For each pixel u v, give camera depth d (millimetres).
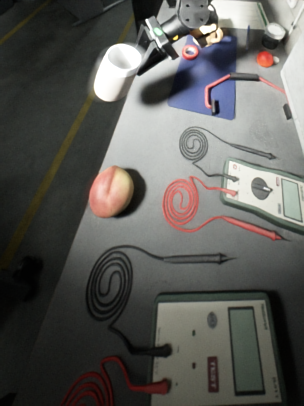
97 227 402
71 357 298
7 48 1792
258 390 268
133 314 329
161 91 637
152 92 633
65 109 1411
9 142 1237
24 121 1335
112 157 494
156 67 706
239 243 396
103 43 1905
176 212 423
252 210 409
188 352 285
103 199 383
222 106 606
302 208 413
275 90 664
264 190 422
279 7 948
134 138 529
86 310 329
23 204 1030
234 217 424
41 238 945
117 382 286
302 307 344
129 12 2289
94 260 369
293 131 567
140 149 510
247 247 393
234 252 387
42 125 1322
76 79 1596
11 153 1194
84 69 1672
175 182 464
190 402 259
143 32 480
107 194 389
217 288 353
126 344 305
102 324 320
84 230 397
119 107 1444
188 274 363
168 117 576
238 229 411
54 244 933
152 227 406
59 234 958
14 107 1401
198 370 276
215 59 744
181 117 578
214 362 280
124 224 407
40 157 1188
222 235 403
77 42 1895
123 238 392
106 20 2160
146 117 572
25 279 825
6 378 695
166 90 641
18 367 711
